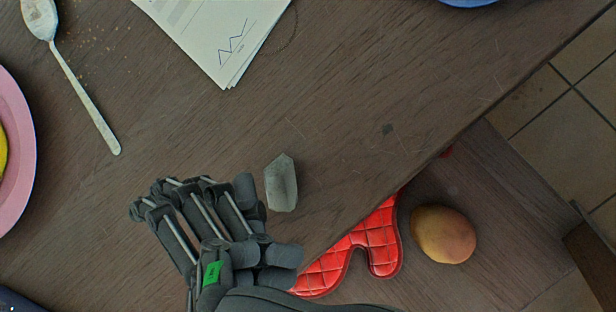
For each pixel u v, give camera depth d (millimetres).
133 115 494
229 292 186
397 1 398
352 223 419
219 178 462
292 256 235
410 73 397
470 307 671
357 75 412
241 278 239
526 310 1070
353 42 412
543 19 362
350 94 415
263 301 177
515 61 369
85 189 519
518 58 369
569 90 1027
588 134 1017
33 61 538
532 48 365
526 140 1058
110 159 506
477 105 380
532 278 643
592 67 1011
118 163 502
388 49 402
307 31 426
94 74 509
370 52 408
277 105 439
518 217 646
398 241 685
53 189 534
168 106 479
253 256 232
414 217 649
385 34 403
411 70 396
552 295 1051
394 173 404
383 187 408
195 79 467
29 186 520
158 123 484
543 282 639
